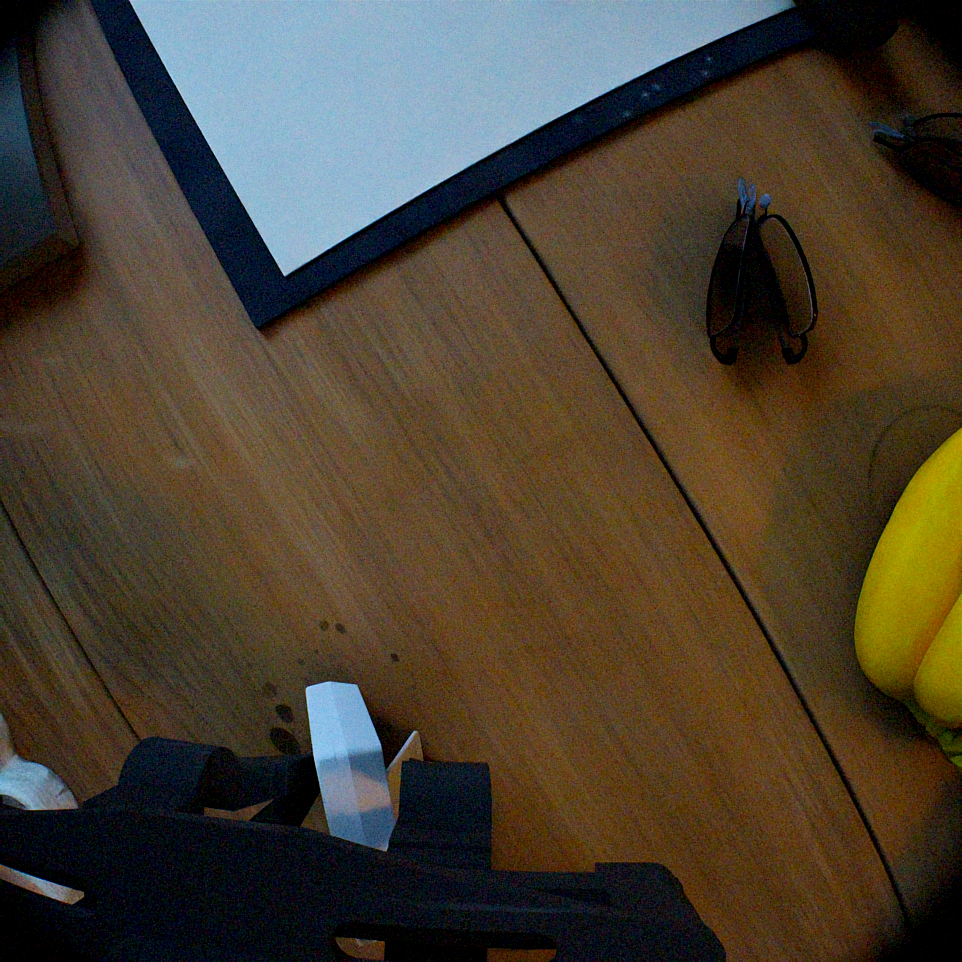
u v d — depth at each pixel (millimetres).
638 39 208
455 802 111
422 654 219
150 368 218
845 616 216
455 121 210
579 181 214
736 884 219
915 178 210
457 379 216
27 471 220
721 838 218
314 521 218
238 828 74
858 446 214
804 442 214
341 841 75
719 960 69
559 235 214
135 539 220
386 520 218
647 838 219
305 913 72
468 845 97
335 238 212
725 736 217
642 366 215
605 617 217
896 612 189
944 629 174
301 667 220
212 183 213
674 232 214
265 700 220
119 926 71
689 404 215
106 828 75
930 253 212
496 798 220
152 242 217
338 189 211
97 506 220
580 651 218
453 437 217
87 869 73
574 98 209
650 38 208
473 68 209
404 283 216
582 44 209
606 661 218
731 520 216
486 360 216
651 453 216
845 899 218
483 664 218
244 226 213
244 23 210
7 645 222
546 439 216
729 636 217
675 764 218
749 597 217
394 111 210
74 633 222
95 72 216
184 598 220
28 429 220
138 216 217
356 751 152
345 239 212
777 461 215
